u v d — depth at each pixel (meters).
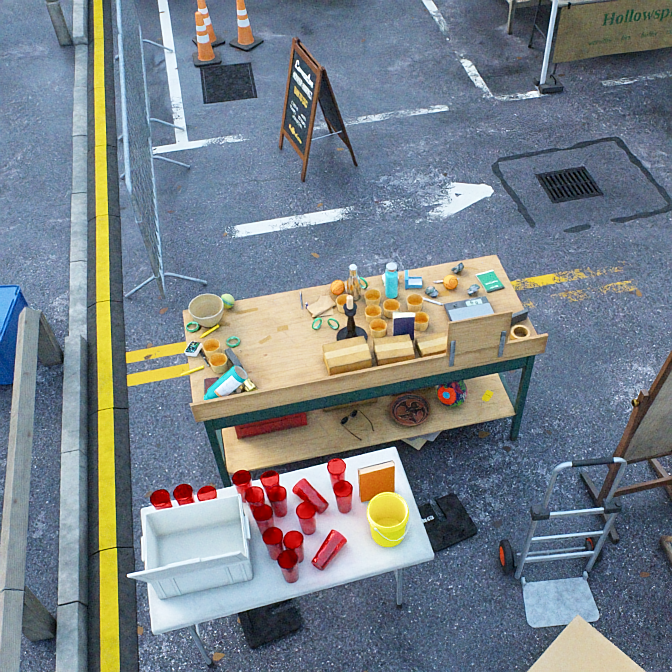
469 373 4.027
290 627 3.875
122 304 5.401
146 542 3.174
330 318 4.043
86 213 6.061
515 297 4.222
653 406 3.634
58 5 7.541
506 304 4.188
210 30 7.718
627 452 4.020
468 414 4.429
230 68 7.483
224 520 3.437
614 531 4.180
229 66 7.513
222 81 7.329
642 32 7.073
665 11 6.967
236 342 4.034
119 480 4.437
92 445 4.608
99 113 6.919
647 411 3.648
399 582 3.727
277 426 4.339
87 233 5.905
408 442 4.601
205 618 3.185
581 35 6.943
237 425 3.883
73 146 6.638
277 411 3.877
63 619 3.839
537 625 3.884
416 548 3.368
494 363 4.014
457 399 4.359
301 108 6.079
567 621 3.895
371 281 4.319
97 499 4.349
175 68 7.499
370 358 3.820
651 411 3.675
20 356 4.447
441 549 4.151
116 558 4.107
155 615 3.188
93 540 4.198
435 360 3.819
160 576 2.979
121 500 4.355
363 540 3.396
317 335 4.059
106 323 5.229
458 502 4.325
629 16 6.920
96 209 6.029
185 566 2.832
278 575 3.295
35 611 3.680
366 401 4.464
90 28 8.009
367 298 4.220
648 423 3.781
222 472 4.149
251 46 7.723
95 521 4.266
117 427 4.679
